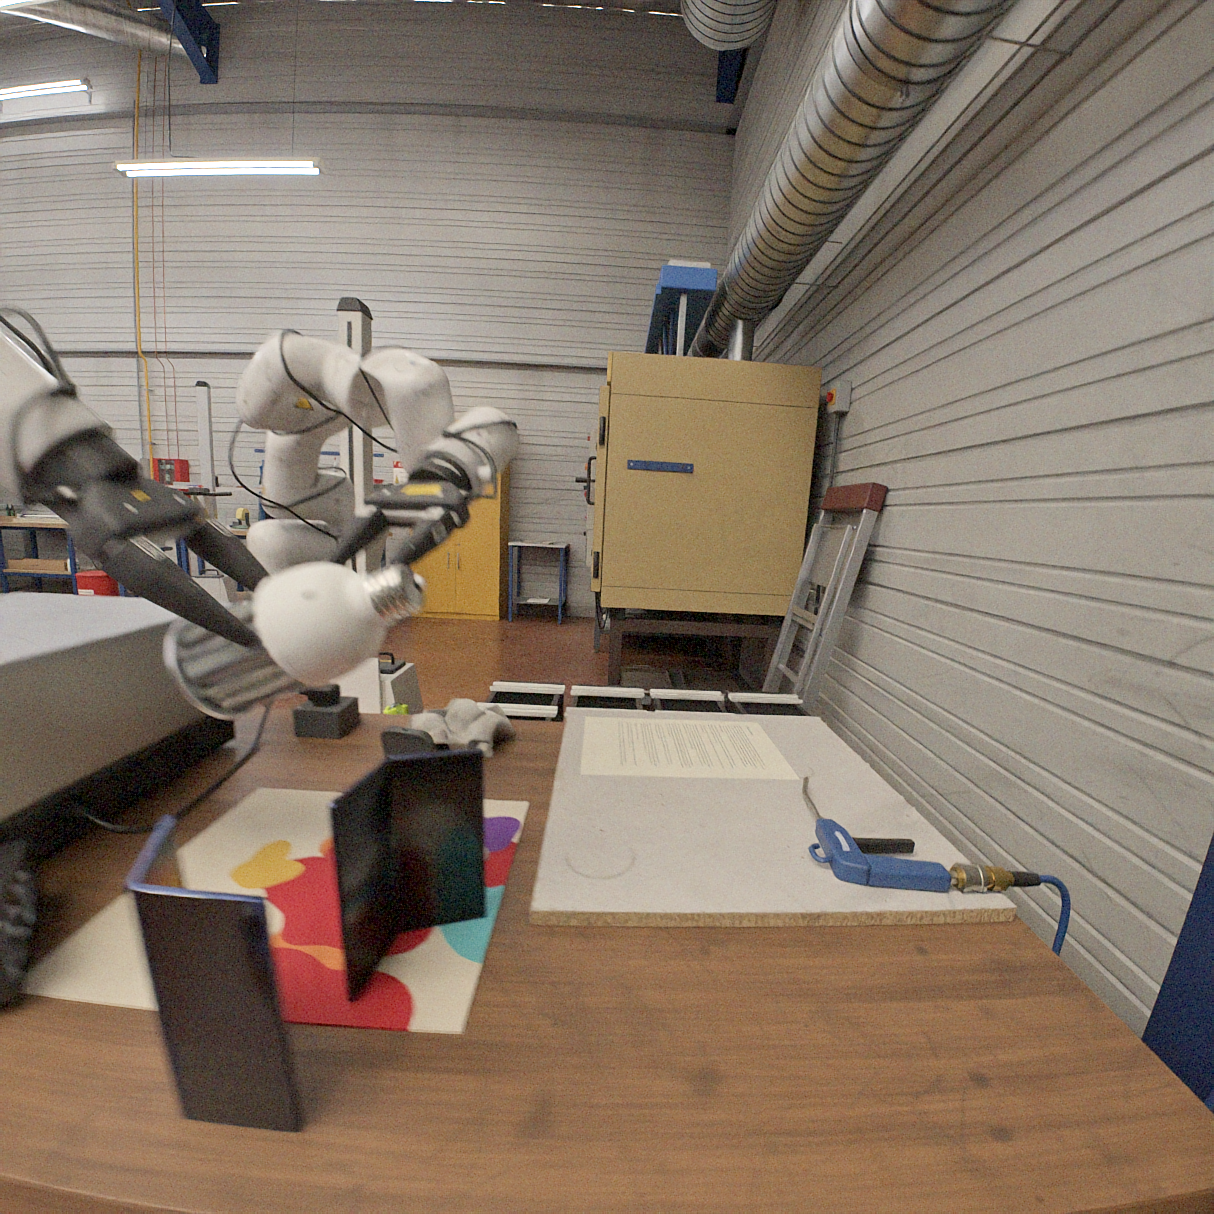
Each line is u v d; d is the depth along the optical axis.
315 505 0.966
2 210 4.922
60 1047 0.308
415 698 1.992
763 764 0.769
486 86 4.944
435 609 5.440
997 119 1.377
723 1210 0.263
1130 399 0.999
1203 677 0.859
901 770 1.778
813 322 2.795
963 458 1.525
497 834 0.587
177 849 0.317
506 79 4.939
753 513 2.495
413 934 0.437
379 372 0.600
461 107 4.889
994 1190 0.271
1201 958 0.618
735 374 2.375
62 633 0.523
